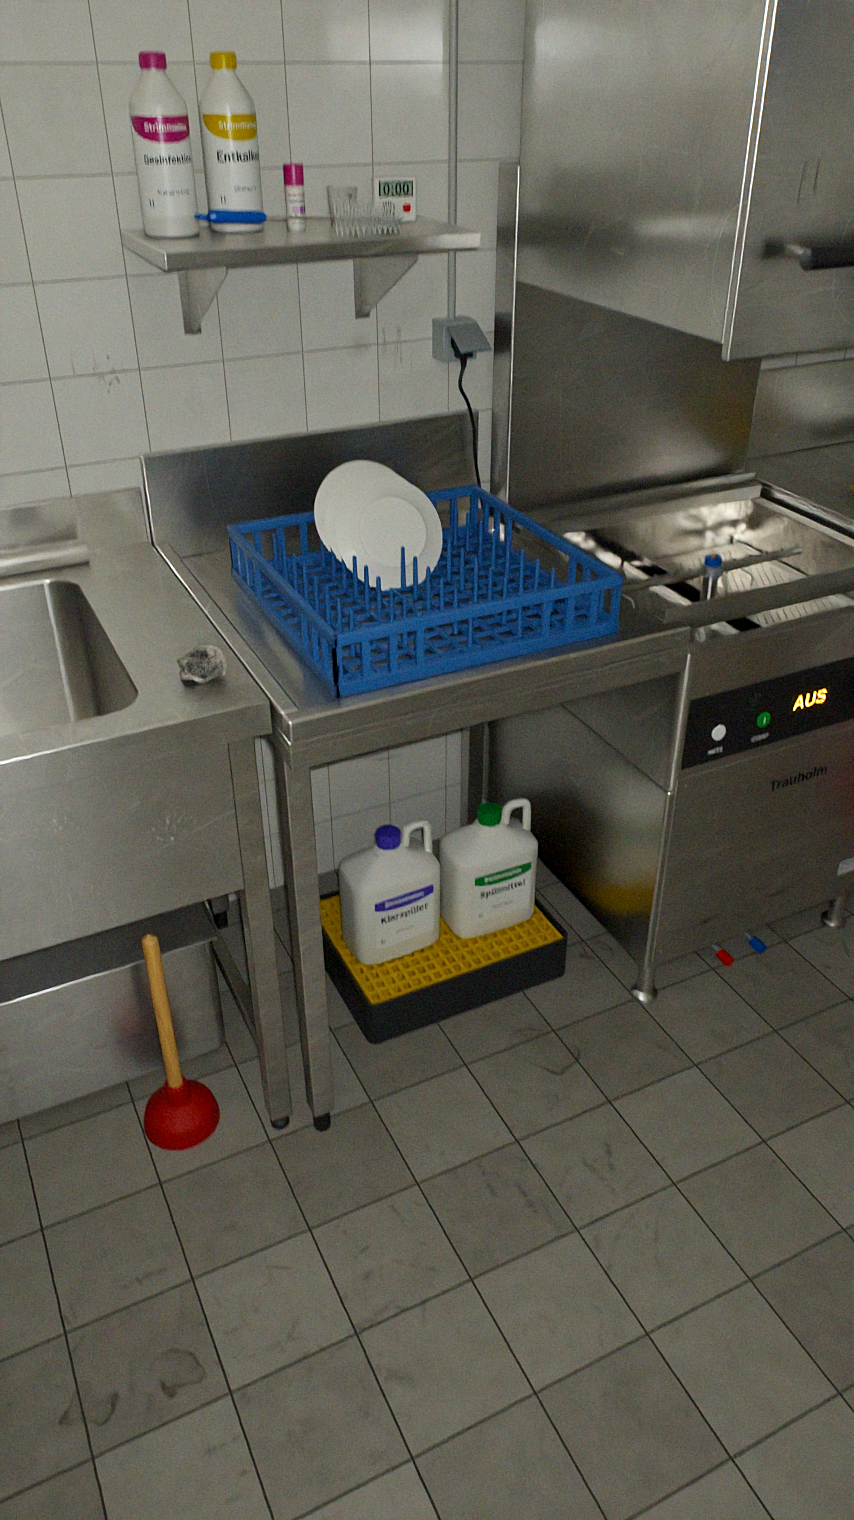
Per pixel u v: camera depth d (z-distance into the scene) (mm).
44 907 1572
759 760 2036
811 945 2453
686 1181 1940
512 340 2081
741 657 1884
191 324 1917
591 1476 1537
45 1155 1983
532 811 2473
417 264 2053
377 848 2185
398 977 2233
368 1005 2147
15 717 1994
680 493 2396
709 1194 1918
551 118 1805
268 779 2461
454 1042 2211
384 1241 1841
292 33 1780
